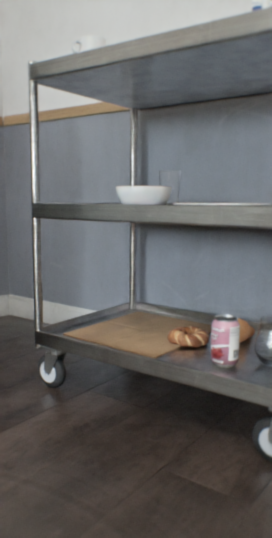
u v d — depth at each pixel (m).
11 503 0.847
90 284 1.912
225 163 1.507
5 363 1.566
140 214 1.070
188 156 1.582
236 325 1.094
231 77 1.177
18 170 2.085
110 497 0.867
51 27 1.872
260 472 0.950
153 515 0.819
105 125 1.772
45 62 1.187
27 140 2.029
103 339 1.311
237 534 0.773
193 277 1.625
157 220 1.045
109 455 1.009
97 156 1.812
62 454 1.011
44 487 0.895
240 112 1.458
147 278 1.741
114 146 1.758
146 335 1.353
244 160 1.468
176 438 1.083
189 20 1.521
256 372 1.081
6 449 1.029
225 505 0.847
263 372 1.082
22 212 2.102
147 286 1.745
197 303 1.628
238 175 1.486
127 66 1.087
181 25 1.540
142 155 1.690
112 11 1.692
